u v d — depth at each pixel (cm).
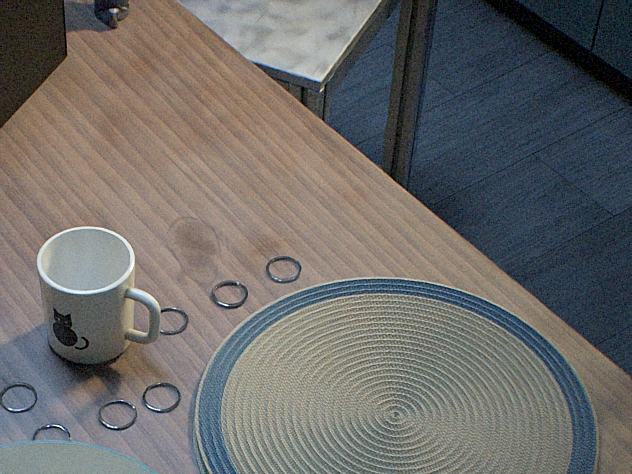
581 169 265.0
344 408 131.4
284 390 132.9
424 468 126.9
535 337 136.4
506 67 283.5
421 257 144.1
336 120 274.6
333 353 135.4
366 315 138.4
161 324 139.1
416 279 141.3
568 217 257.3
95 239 134.7
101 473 120.8
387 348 135.7
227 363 135.0
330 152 154.0
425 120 274.2
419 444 128.8
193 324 139.1
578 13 269.1
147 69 163.2
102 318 131.4
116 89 161.1
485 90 279.3
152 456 129.3
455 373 133.5
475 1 296.9
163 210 148.9
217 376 133.8
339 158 153.4
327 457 127.9
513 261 250.8
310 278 142.6
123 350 136.3
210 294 141.5
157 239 146.3
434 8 219.4
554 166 265.6
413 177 264.4
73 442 120.0
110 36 167.0
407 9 218.3
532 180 263.4
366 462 127.4
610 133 271.0
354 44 191.5
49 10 157.5
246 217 148.1
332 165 152.7
